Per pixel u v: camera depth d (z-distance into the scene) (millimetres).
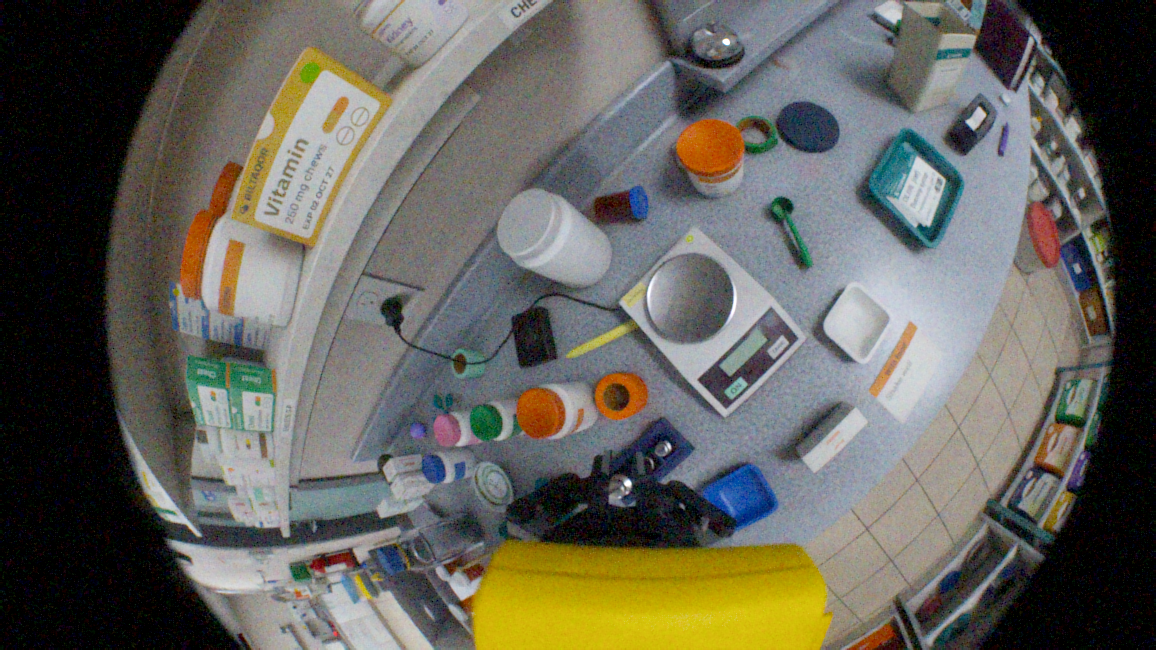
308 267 130
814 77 378
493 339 534
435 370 559
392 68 153
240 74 73
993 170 206
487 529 471
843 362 313
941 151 267
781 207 376
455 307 482
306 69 68
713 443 361
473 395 533
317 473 506
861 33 337
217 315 141
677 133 464
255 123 121
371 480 702
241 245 94
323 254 125
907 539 646
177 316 86
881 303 286
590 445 426
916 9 146
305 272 133
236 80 72
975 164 229
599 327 455
